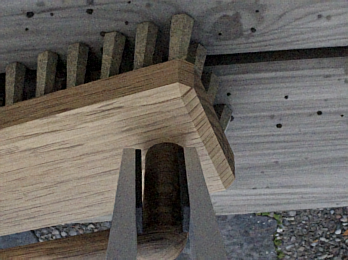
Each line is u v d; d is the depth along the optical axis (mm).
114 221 196
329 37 259
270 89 279
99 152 244
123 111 230
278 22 255
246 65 273
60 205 266
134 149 232
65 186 258
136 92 229
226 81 276
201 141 239
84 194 261
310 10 250
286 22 254
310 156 307
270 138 299
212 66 275
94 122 233
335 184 320
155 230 215
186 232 220
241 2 249
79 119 235
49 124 238
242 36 260
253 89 279
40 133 239
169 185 227
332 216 1688
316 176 316
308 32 257
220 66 274
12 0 250
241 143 302
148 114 230
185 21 250
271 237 1739
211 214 199
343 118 289
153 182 229
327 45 261
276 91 279
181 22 249
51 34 261
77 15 254
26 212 270
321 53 272
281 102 284
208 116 239
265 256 1799
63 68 285
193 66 234
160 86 227
